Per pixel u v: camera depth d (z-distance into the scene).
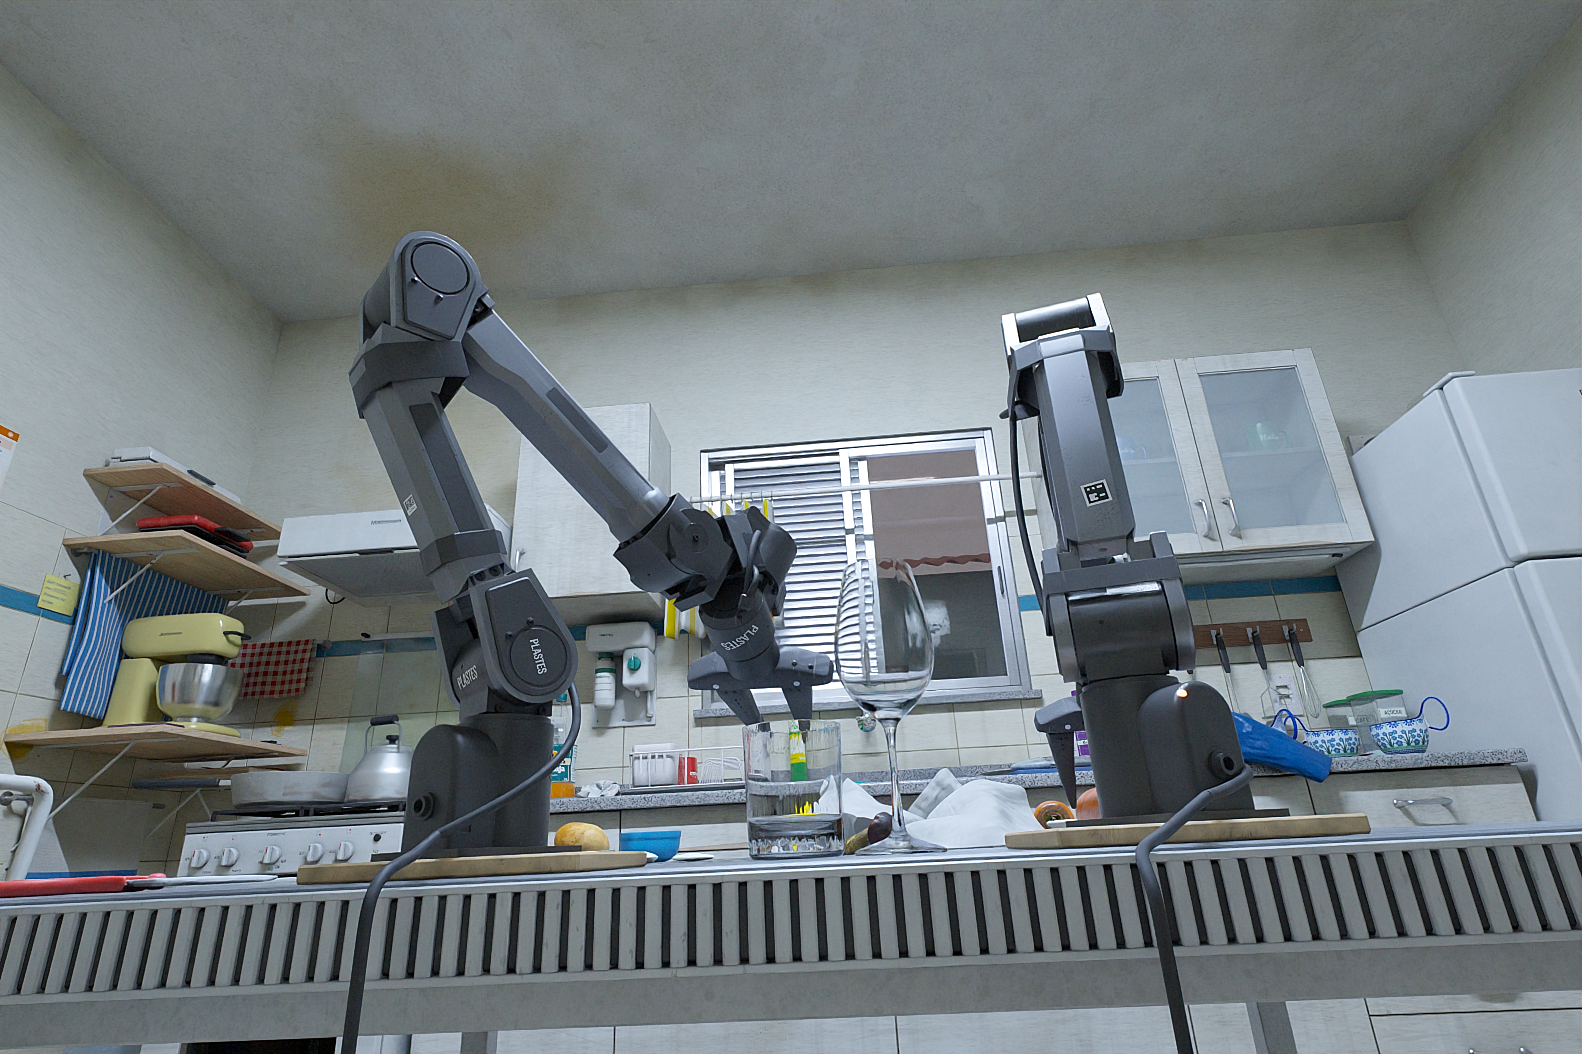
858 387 2.867
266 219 2.683
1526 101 2.398
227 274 2.904
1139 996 0.402
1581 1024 1.614
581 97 2.309
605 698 2.445
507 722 0.528
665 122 2.400
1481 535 1.883
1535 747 1.776
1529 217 2.416
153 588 2.426
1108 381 0.652
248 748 2.312
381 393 0.551
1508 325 2.518
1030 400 0.666
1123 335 2.854
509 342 0.624
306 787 1.955
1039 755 2.370
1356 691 2.362
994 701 2.435
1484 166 2.564
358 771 1.975
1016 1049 1.677
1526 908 0.369
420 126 2.374
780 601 0.802
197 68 2.173
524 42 2.147
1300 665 2.357
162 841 2.458
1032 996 0.405
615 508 0.664
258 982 0.400
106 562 2.270
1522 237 2.445
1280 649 2.422
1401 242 2.898
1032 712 2.415
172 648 2.277
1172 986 0.339
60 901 0.446
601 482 0.652
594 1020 0.415
